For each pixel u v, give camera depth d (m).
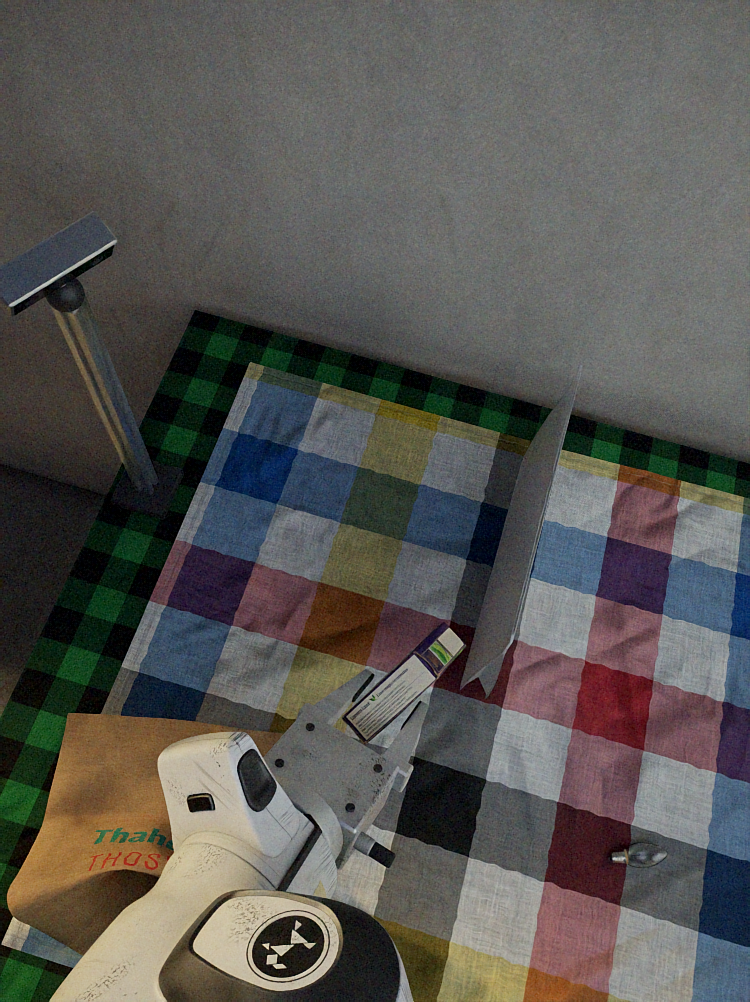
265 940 0.390
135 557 0.909
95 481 1.799
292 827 0.486
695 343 0.914
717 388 0.968
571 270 0.871
